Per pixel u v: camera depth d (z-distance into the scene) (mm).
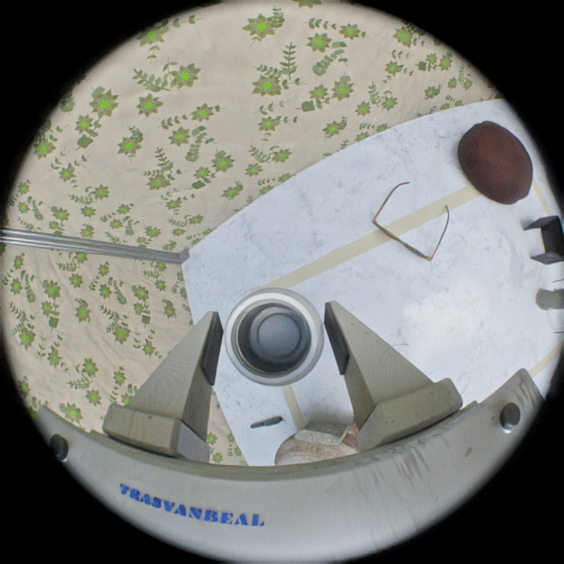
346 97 302
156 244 599
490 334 285
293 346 157
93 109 138
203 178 430
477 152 229
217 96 244
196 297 688
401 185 400
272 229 556
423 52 149
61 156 163
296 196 527
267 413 536
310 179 510
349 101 313
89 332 360
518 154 151
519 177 175
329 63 216
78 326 336
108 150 233
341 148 464
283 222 541
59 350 262
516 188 194
